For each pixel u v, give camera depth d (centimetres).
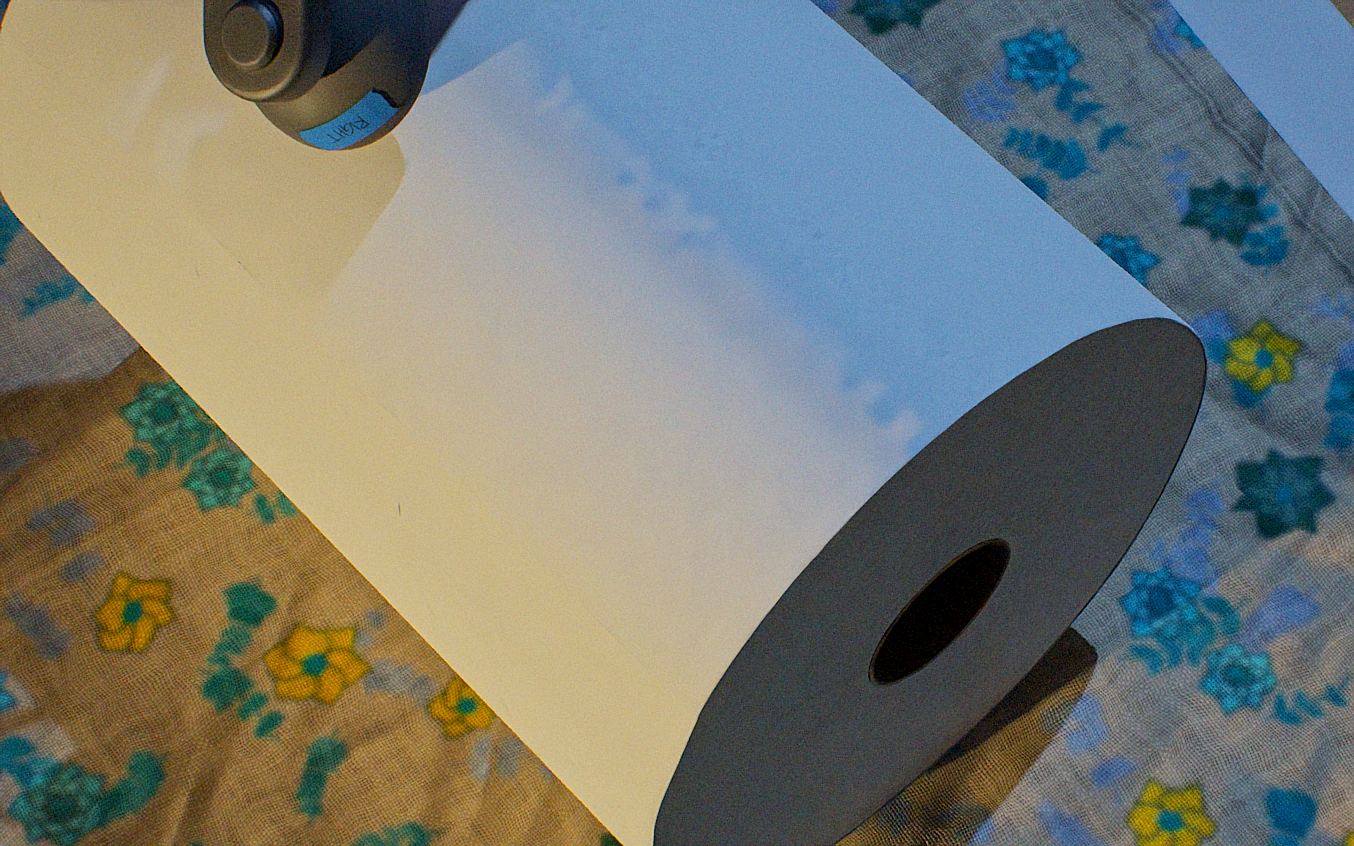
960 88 70.8
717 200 52.7
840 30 58.9
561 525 52.1
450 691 63.9
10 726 63.6
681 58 54.5
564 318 52.3
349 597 65.0
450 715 63.6
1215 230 69.1
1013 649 61.6
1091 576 62.1
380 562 56.2
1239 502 65.8
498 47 54.3
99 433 66.9
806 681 53.9
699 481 50.9
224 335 56.5
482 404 52.7
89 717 63.7
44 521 65.8
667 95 53.9
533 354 52.3
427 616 56.0
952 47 71.5
